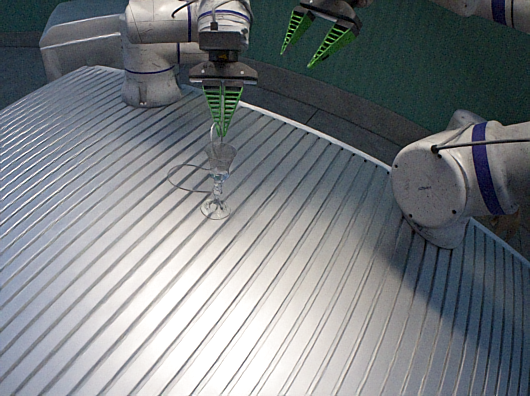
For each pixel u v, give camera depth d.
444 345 0.499
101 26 1.192
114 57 1.321
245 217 0.683
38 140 0.901
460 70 1.378
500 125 0.310
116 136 0.874
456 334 0.507
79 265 0.642
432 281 0.585
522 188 0.291
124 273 0.625
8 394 0.514
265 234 0.656
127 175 0.776
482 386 0.454
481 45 1.133
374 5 1.481
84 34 1.209
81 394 0.510
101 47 1.278
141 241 0.665
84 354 0.546
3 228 0.714
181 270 0.626
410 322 0.531
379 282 0.581
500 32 0.963
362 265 0.604
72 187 0.767
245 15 0.469
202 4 0.474
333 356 0.513
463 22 1.121
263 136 0.845
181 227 0.677
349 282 0.586
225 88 0.544
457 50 1.294
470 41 1.177
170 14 0.559
